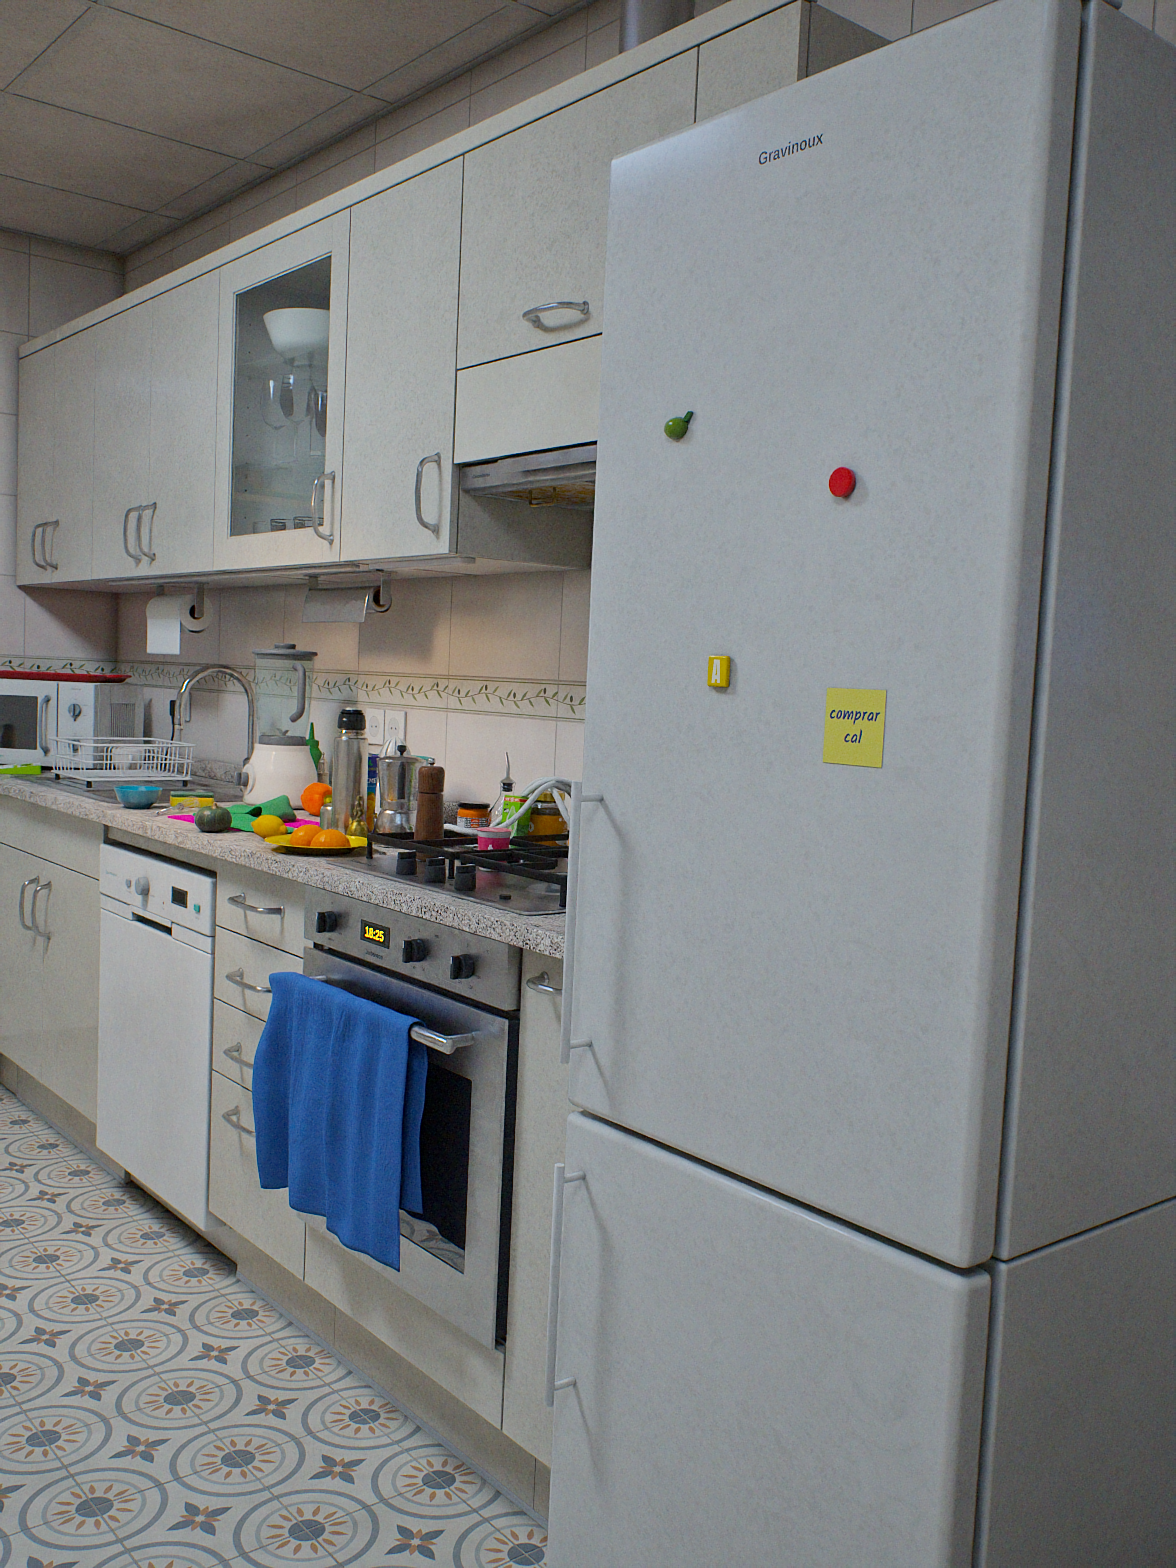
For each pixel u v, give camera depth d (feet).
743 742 4.946
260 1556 6.421
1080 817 4.428
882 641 4.462
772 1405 4.886
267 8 9.207
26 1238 9.805
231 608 13.113
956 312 4.226
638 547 5.363
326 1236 7.789
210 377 10.858
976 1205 4.264
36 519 14.069
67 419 13.334
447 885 7.185
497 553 8.553
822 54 6.231
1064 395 4.187
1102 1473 4.892
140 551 11.682
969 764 4.215
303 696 10.595
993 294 4.125
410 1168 6.858
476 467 8.211
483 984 6.572
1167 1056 4.913
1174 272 4.483
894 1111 4.453
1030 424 4.076
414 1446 7.393
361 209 9.055
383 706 11.029
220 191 12.818
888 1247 4.516
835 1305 4.656
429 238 8.442
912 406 4.357
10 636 14.649
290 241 9.813
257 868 8.250
